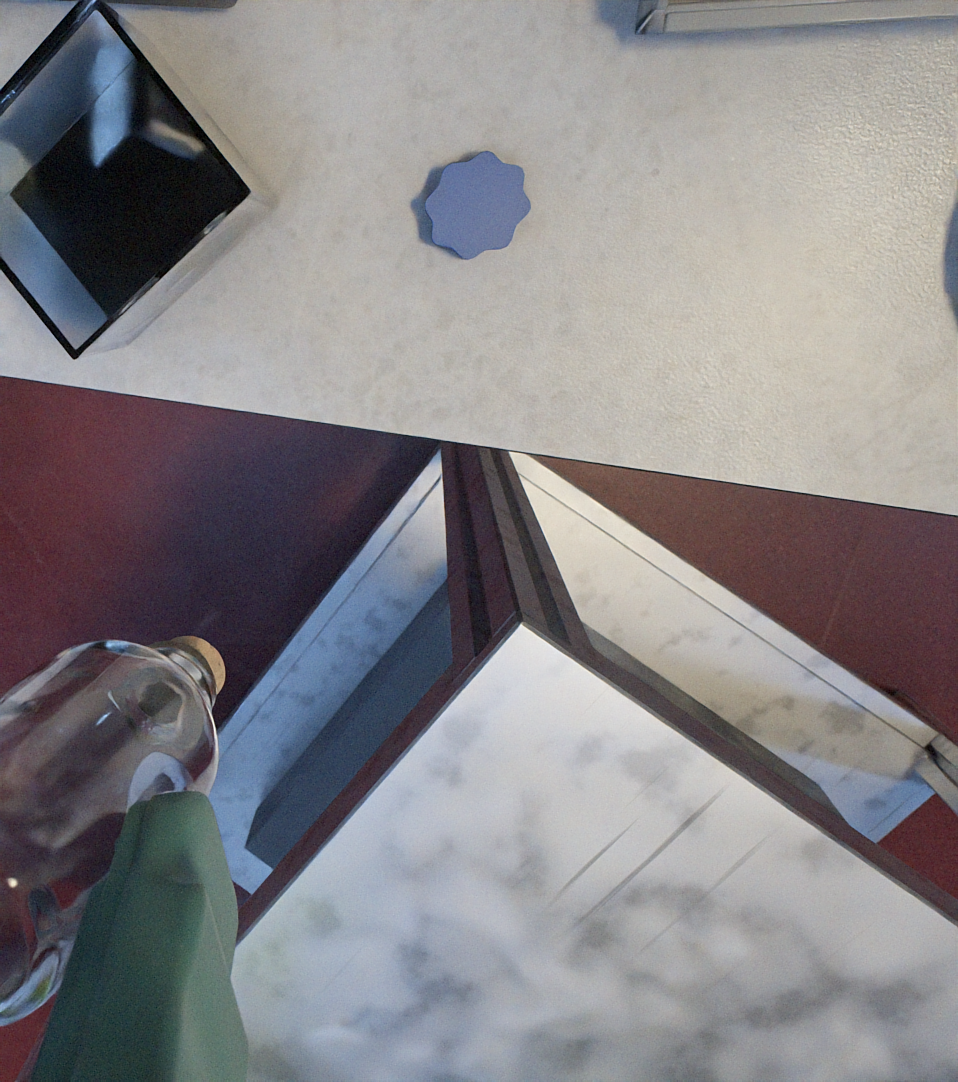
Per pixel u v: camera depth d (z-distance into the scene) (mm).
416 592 1181
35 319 472
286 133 421
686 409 406
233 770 1304
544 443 424
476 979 501
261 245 435
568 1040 495
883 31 358
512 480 834
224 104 425
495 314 417
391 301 426
